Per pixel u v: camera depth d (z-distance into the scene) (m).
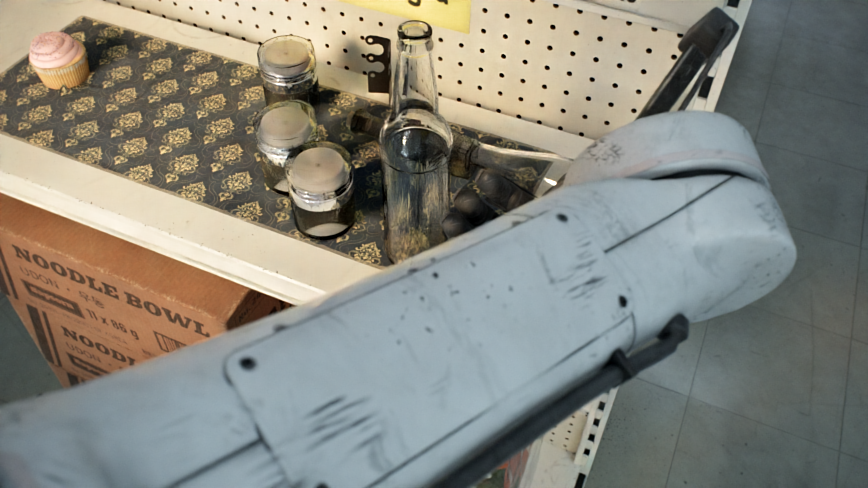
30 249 1.001
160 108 0.896
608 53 0.811
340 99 0.911
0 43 0.981
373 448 0.199
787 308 1.835
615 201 0.294
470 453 0.229
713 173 0.316
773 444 1.599
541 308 0.250
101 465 0.165
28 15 1.025
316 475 0.188
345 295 0.227
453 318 0.232
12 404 0.176
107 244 0.984
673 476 1.549
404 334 0.221
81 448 0.163
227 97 0.911
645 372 1.711
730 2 0.733
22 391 1.660
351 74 0.946
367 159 0.842
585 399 0.255
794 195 2.091
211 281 0.945
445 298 0.235
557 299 0.255
